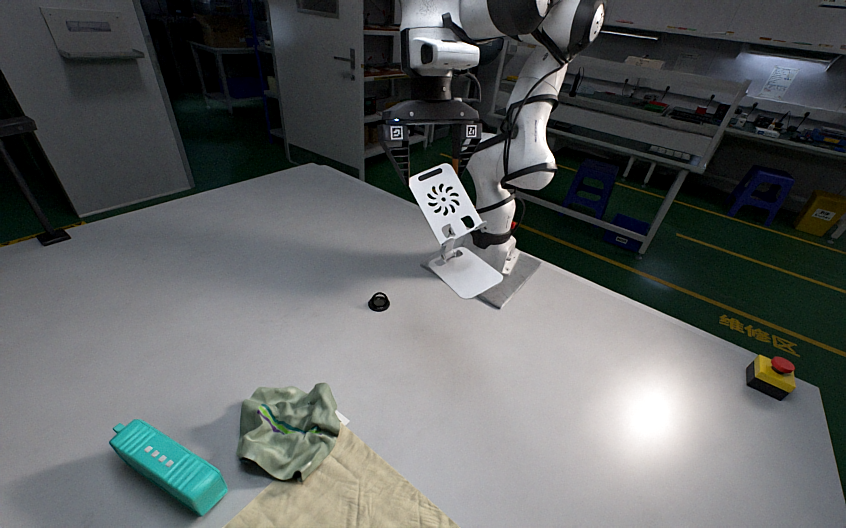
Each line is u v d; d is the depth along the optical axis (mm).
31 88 1976
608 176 2843
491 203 972
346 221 1289
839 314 2385
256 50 3334
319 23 2581
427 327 907
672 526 597
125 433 557
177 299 895
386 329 887
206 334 816
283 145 3842
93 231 1084
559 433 711
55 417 634
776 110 3579
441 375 793
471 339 889
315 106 2964
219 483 539
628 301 1087
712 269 2685
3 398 652
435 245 1222
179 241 1089
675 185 2348
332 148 3077
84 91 2149
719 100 3792
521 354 867
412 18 474
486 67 5091
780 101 3548
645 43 3973
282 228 1208
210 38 3955
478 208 1009
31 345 746
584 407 765
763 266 2804
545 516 589
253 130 4131
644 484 648
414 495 593
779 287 2579
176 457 537
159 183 2669
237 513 548
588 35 778
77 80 2106
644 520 600
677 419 765
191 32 5168
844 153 2950
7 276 897
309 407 668
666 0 3729
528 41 858
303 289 973
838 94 3330
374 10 3572
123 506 540
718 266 2730
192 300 897
